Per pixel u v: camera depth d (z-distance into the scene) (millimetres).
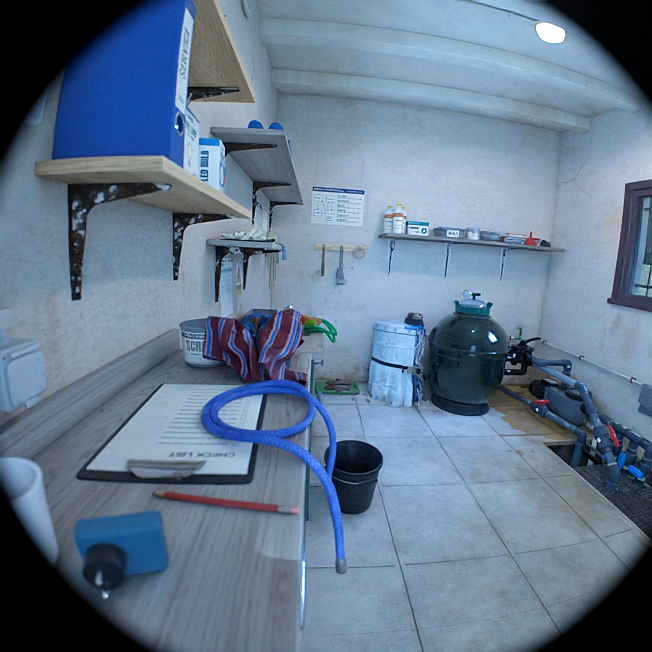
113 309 622
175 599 240
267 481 407
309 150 2774
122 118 413
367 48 1821
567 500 1618
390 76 2300
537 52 1757
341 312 3080
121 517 255
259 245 1187
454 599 1088
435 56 1841
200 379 718
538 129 2873
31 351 354
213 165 668
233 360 755
